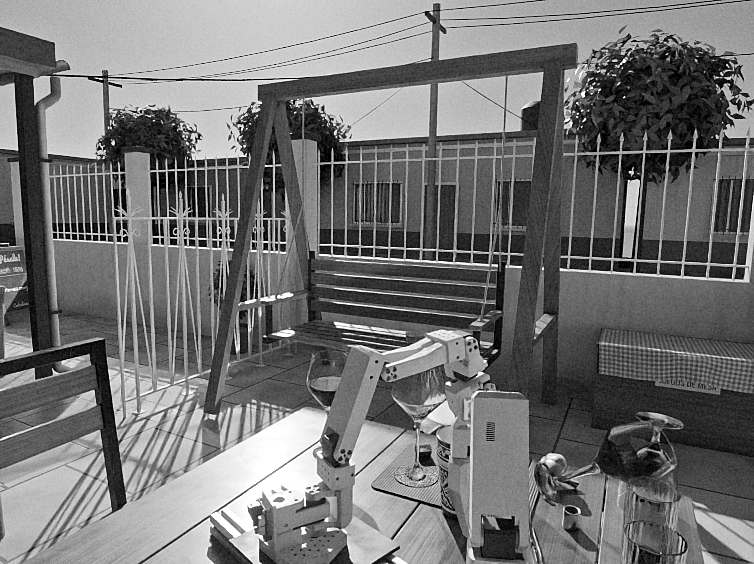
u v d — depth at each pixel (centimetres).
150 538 69.7
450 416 187.9
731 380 245.8
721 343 279.8
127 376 359.4
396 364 63.9
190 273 485.7
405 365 64.5
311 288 325.6
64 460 234.7
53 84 323.2
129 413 292.8
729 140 1026.6
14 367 102.3
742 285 280.3
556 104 227.9
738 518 196.1
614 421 277.7
